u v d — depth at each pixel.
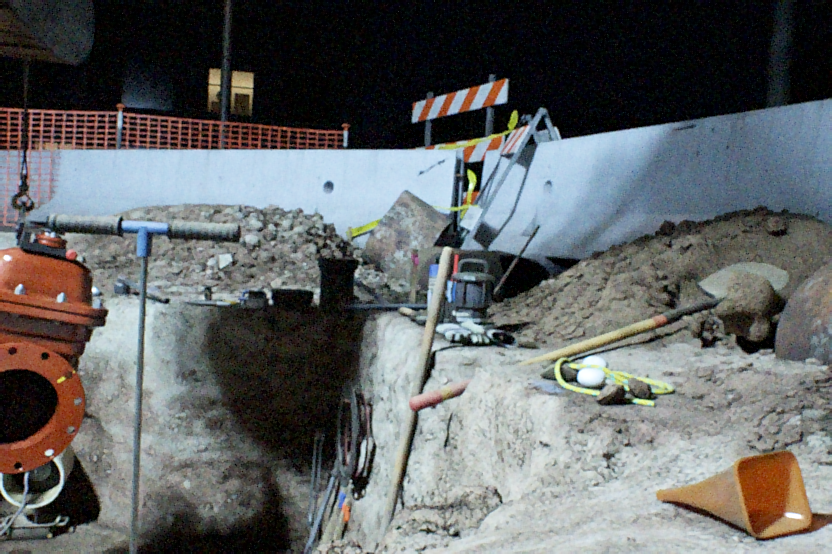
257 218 5.480
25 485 3.759
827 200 3.297
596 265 3.483
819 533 0.978
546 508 1.417
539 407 1.826
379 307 3.594
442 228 5.649
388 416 2.833
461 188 6.340
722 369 2.014
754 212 3.300
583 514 1.276
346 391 3.181
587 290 3.172
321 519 3.465
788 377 1.793
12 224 8.265
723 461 1.396
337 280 3.933
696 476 1.354
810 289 2.120
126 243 5.199
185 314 3.805
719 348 2.402
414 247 5.587
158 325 3.790
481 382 2.148
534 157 5.502
